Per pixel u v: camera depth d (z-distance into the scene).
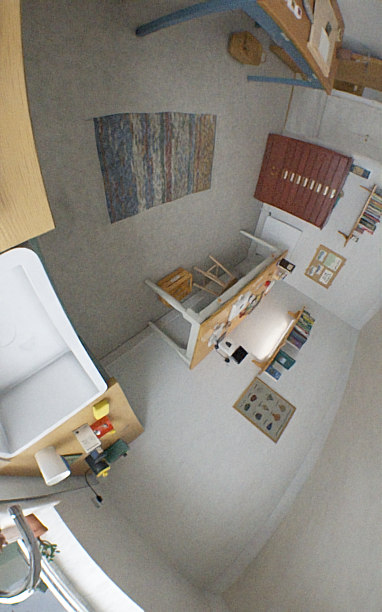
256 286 2.129
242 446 1.587
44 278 0.301
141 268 1.796
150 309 2.285
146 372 2.068
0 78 0.103
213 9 0.349
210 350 2.209
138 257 1.690
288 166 1.978
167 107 1.019
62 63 0.513
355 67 0.816
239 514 1.166
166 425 1.706
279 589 0.460
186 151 1.354
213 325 1.712
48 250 1.076
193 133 1.283
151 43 0.657
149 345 2.300
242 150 1.795
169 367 2.128
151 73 0.797
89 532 0.636
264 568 0.692
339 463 1.078
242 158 1.877
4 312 0.467
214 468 1.451
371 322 2.225
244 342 2.406
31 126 0.164
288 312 2.779
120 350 2.207
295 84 1.003
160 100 0.956
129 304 1.959
